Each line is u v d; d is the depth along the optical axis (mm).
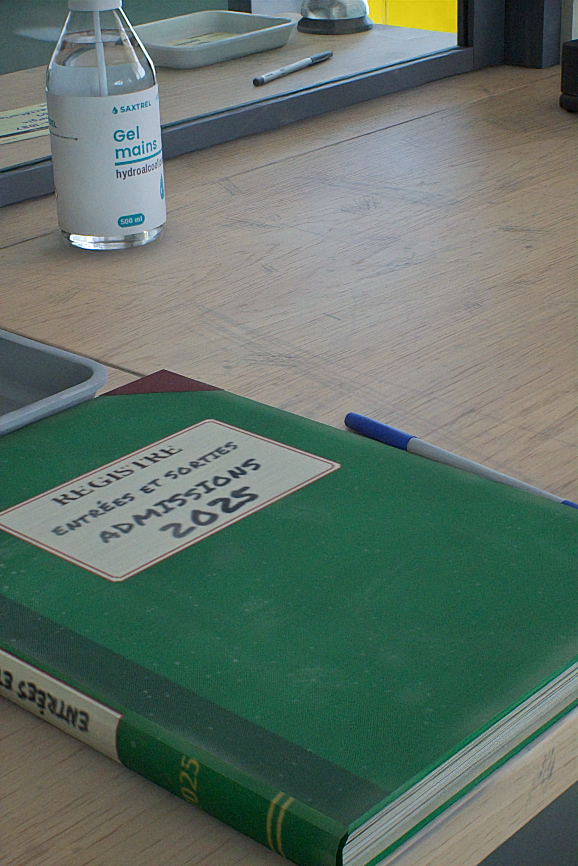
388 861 496
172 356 889
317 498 675
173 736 522
